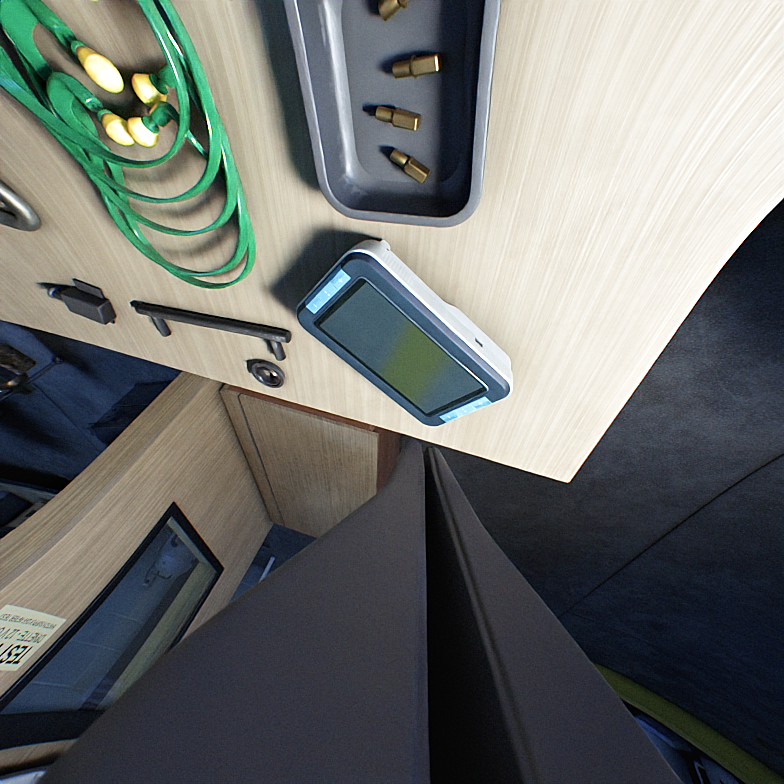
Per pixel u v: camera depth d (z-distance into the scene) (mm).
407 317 272
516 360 311
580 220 229
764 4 170
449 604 52
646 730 3390
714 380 1272
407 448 84
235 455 1677
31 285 440
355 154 237
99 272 391
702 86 181
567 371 304
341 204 239
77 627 1151
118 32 241
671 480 1637
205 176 249
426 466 86
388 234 271
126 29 238
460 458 1977
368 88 212
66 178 323
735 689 2718
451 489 74
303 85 201
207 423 1437
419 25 189
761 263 1018
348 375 385
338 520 1914
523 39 185
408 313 270
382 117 213
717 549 1852
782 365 1180
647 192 210
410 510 61
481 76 177
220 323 375
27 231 381
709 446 1458
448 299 291
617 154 202
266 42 216
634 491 1752
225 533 1773
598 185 214
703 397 1326
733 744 3240
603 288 252
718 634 2363
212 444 1500
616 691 3264
